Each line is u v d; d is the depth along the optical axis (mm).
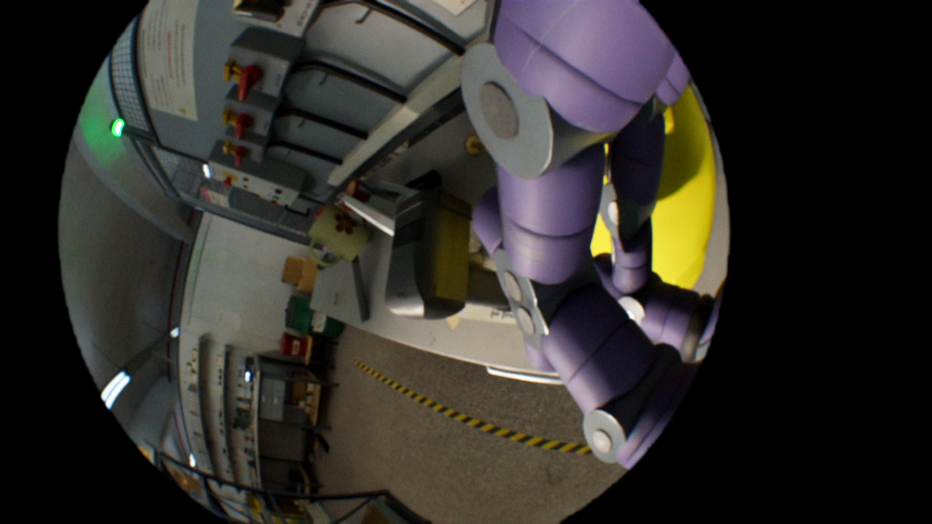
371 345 2216
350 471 1732
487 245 67
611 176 57
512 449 799
